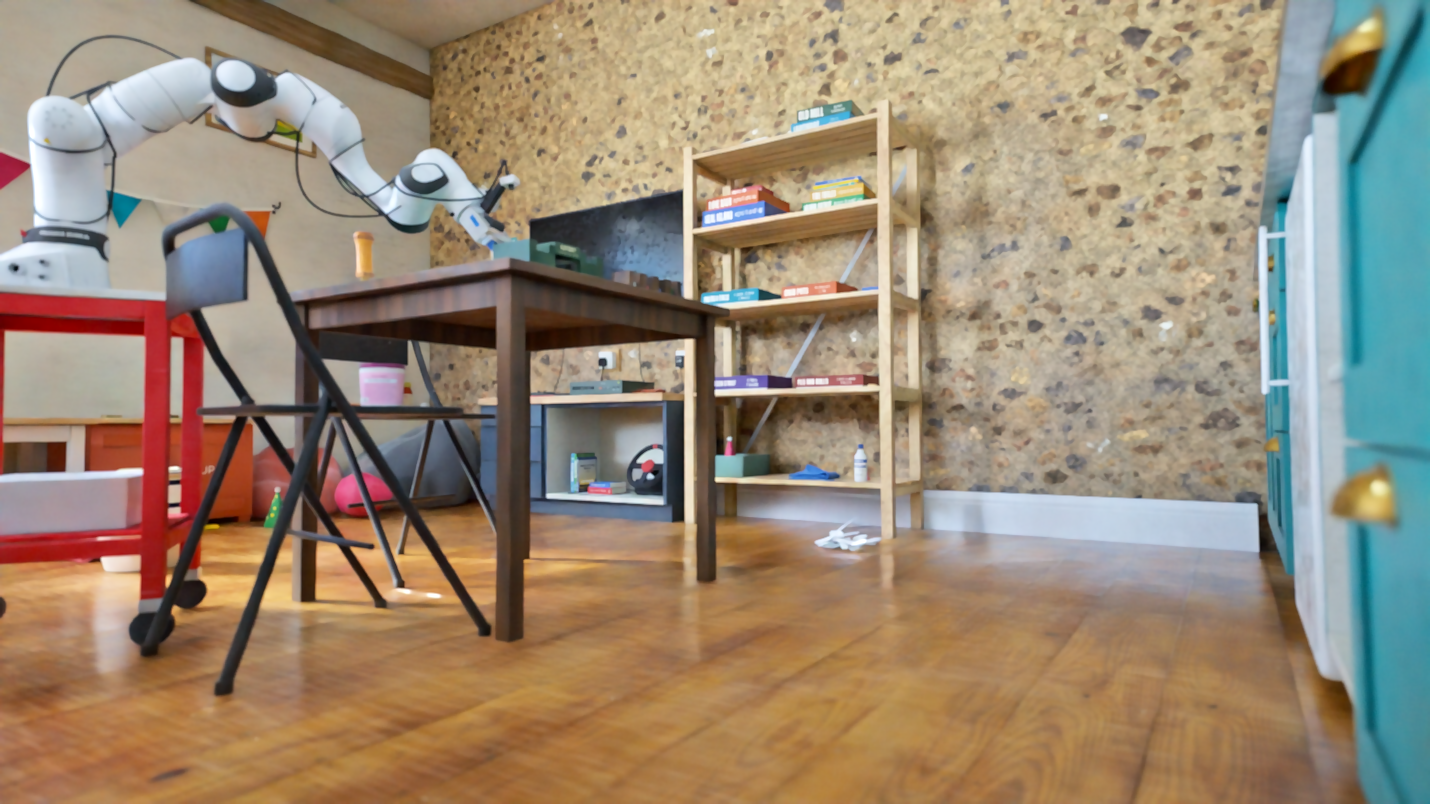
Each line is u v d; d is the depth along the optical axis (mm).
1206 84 2776
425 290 1713
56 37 3479
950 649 1482
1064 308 2999
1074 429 2970
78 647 1559
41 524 1538
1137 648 1495
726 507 3678
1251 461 2678
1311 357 1212
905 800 889
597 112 4262
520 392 1575
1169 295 2815
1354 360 679
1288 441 1685
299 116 1818
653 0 4075
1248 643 1535
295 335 1347
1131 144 2892
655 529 3227
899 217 3067
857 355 3436
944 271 3244
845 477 3318
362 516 3705
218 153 3995
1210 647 1505
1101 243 2938
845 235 3481
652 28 4083
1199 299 2771
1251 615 1759
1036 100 3073
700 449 2150
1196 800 896
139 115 1700
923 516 3216
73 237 1631
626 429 4041
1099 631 1615
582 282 1689
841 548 2702
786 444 3615
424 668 1385
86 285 1638
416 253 4932
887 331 2947
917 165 3239
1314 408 1208
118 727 1137
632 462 3677
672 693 1243
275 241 4214
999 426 3112
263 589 1312
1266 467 2655
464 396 4792
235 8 4021
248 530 3310
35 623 1760
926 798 894
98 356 3563
